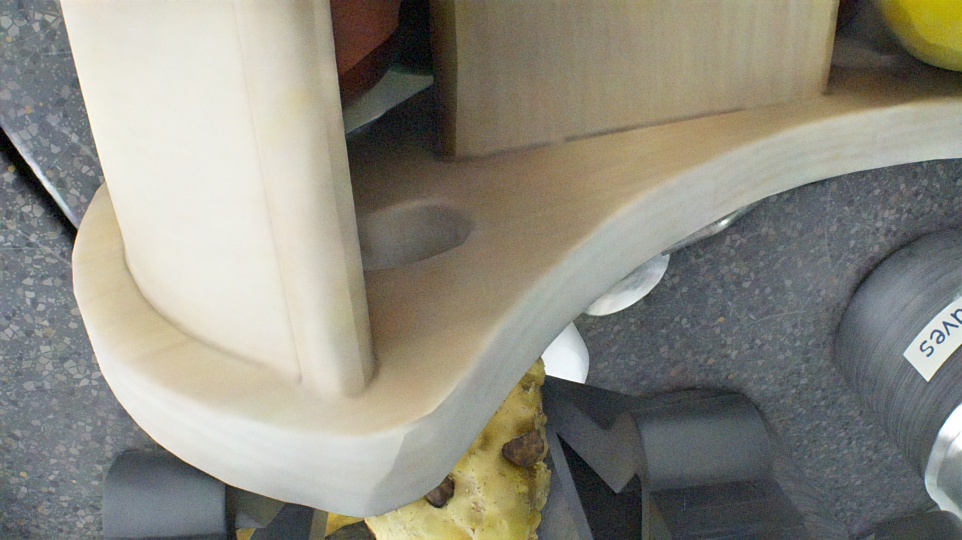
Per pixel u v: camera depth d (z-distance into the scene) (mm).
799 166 173
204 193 99
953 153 186
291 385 109
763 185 169
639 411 129
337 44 137
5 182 237
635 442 126
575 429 164
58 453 297
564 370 292
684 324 336
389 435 102
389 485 107
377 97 206
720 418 126
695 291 328
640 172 152
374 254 147
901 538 106
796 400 380
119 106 102
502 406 172
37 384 278
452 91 150
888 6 167
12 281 255
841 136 174
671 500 119
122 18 91
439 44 146
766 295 338
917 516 110
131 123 102
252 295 105
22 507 307
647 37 157
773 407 379
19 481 299
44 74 223
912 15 162
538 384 176
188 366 113
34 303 261
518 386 174
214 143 94
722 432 124
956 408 289
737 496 118
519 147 160
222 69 87
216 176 97
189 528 118
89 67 104
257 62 82
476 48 146
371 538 361
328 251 94
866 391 343
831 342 365
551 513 356
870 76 189
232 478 113
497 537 168
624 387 347
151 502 118
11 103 225
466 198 146
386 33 144
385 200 146
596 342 329
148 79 94
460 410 110
